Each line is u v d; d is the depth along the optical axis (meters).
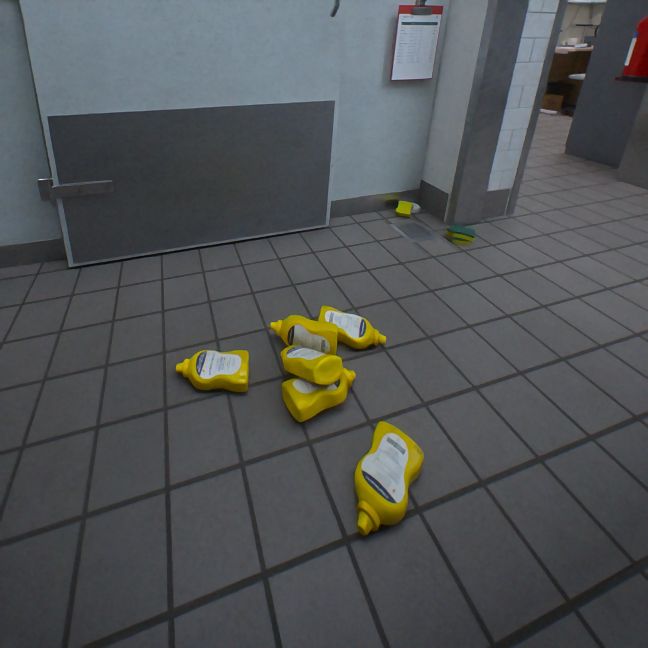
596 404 0.812
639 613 0.518
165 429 0.765
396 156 1.648
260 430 0.761
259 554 0.580
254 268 1.294
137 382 0.868
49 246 1.322
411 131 1.628
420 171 1.715
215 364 0.858
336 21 1.280
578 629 0.504
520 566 0.564
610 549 0.583
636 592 0.538
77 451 0.723
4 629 0.506
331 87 1.353
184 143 1.258
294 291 1.176
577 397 0.828
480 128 1.434
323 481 0.674
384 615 0.517
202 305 1.116
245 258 1.352
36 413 0.797
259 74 1.260
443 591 0.539
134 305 1.117
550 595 0.535
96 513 0.630
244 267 1.299
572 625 0.508
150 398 0.829
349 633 0.502
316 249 1.408
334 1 1.195
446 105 1.552
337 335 0.962
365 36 1.424
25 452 0.722
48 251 1.327
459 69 1.470
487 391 0.842
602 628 0.505
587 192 1.910
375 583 0.547
